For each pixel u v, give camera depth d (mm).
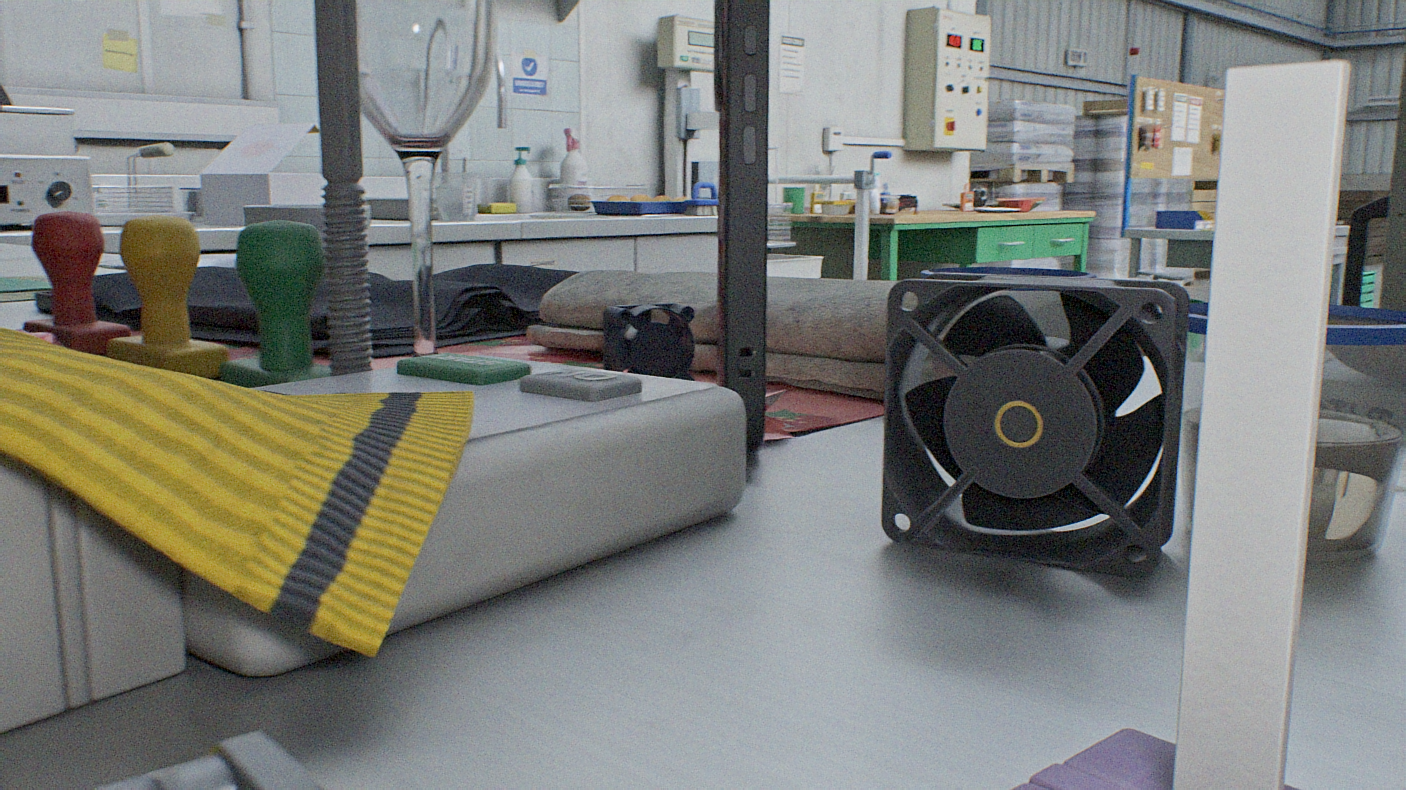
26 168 2066
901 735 178
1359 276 1272
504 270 757
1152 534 247
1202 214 5361
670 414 270
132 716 184
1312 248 83
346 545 187
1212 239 5072
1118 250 10599
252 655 192
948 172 5299
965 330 279
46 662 181
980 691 194
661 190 4026
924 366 448
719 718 184
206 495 178
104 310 694
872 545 272
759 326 339
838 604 234
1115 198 10579
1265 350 86
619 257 2998
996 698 191
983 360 258
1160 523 246
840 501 310
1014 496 259
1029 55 13167
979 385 259
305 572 180
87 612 186
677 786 163
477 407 261
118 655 190
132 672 192
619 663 205
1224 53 17182
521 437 237
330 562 183
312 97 3070
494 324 662
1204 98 5777
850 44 4682
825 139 4616
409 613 214
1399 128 1196
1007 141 9731
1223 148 87
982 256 4412
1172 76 15997
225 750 86
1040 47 13321
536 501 236
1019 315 262
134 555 190
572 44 3667
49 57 2616
